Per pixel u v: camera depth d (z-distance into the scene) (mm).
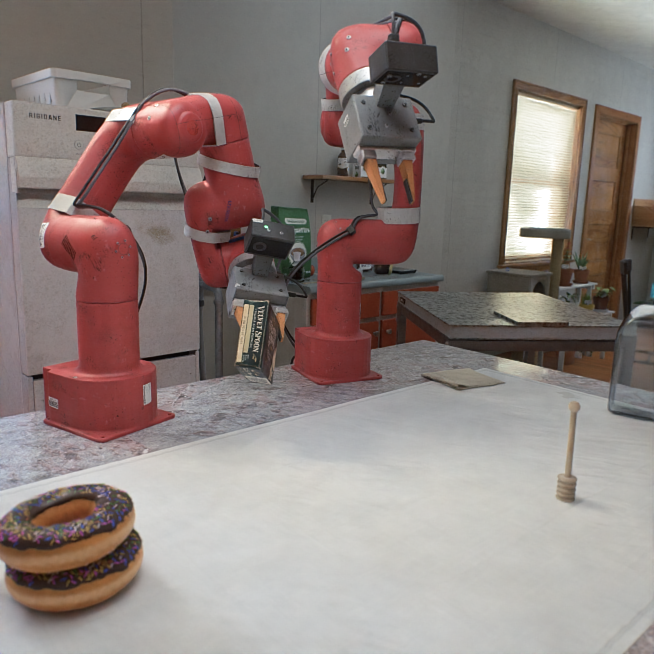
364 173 3465
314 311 2916
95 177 869
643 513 657
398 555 564
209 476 714
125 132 883
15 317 1443
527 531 612
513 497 684
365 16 3423
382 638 456
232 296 928
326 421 904
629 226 6232
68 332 1471
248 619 472
